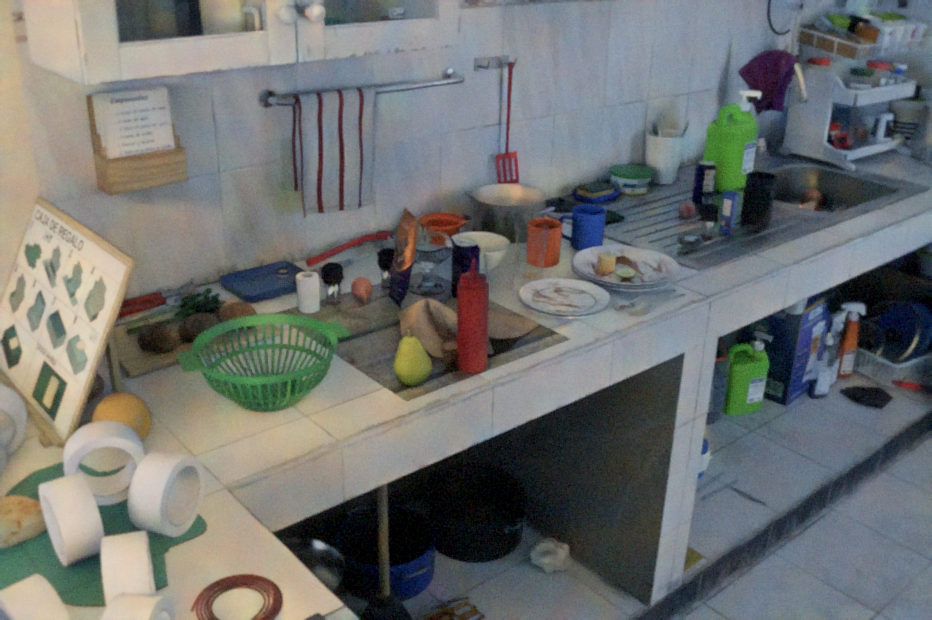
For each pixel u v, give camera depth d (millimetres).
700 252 2243
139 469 1167
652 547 2228
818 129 3048
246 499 1342
